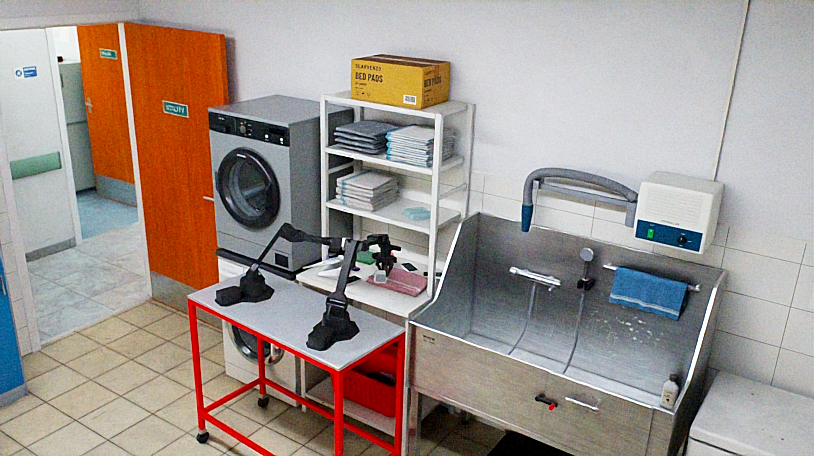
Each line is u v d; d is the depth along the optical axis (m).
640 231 3.119
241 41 4.449
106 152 7.480
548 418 3.124
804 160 2.889
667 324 3.385
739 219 3.093
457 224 3.926
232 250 4.205
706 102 3.034
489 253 3.834
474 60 3.589
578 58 3.290
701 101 3.045
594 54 3.243
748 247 3.104
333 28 4.024
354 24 3.936
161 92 4.781
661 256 3.308
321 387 4.268
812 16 2.736
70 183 6.307
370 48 3.921
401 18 3.758
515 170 3.633
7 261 4.517
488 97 3.603
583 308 3.610
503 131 3.609
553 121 3.444
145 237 5.428
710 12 2.929
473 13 3.520
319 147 3.917
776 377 3.193
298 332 3.336
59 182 6.231
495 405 3.285
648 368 3.503
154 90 4.818
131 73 4.911
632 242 3.393
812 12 2.732
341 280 3.331
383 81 3.550
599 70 3.251
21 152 5.892
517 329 3.870
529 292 3.762
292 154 3.745
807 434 2.817
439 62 3.597
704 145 3.088
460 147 3.777
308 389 4.347
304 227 3.964
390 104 3.570
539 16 3.337
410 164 3.592
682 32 3.010
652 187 3.040
